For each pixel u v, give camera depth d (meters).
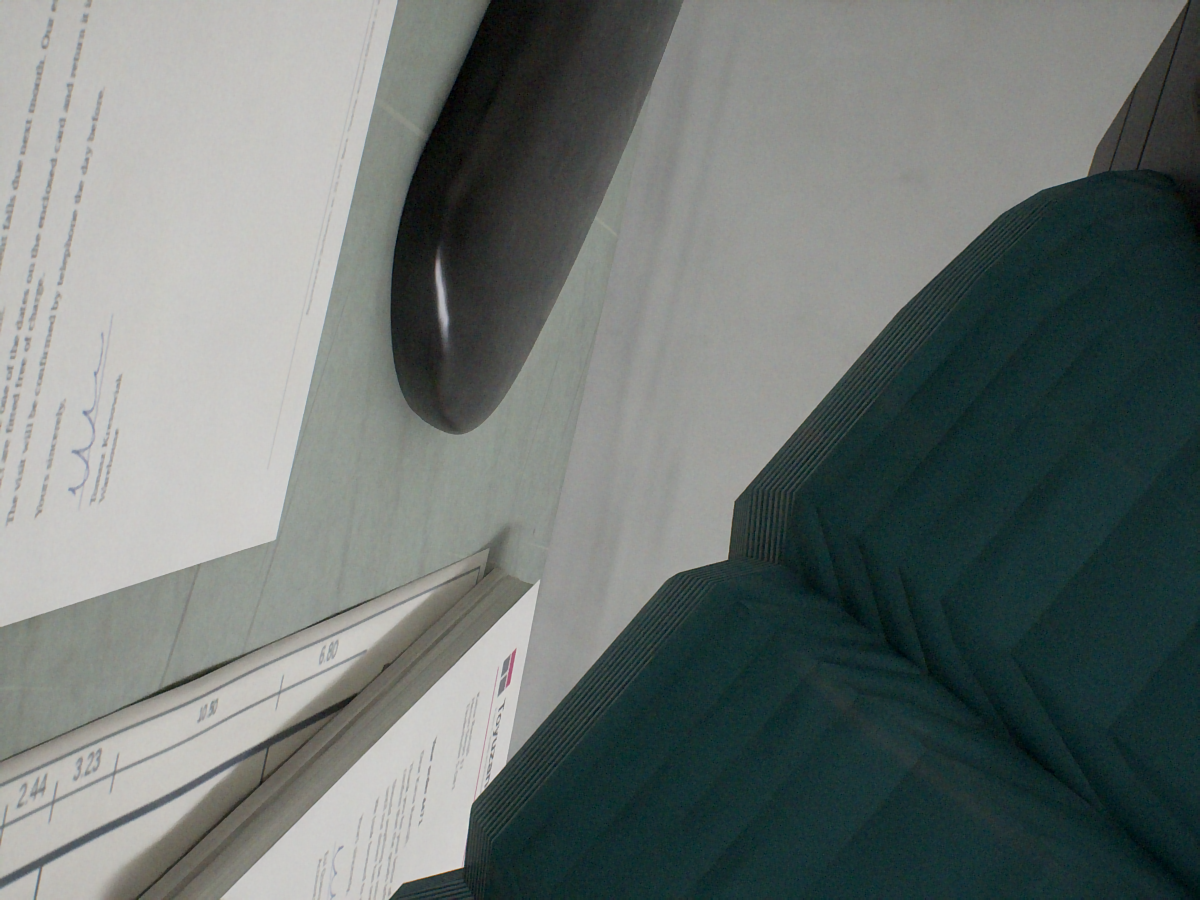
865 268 0.966
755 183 0.972
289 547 0.725
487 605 0.902
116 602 0.622
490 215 0.743
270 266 0.651
